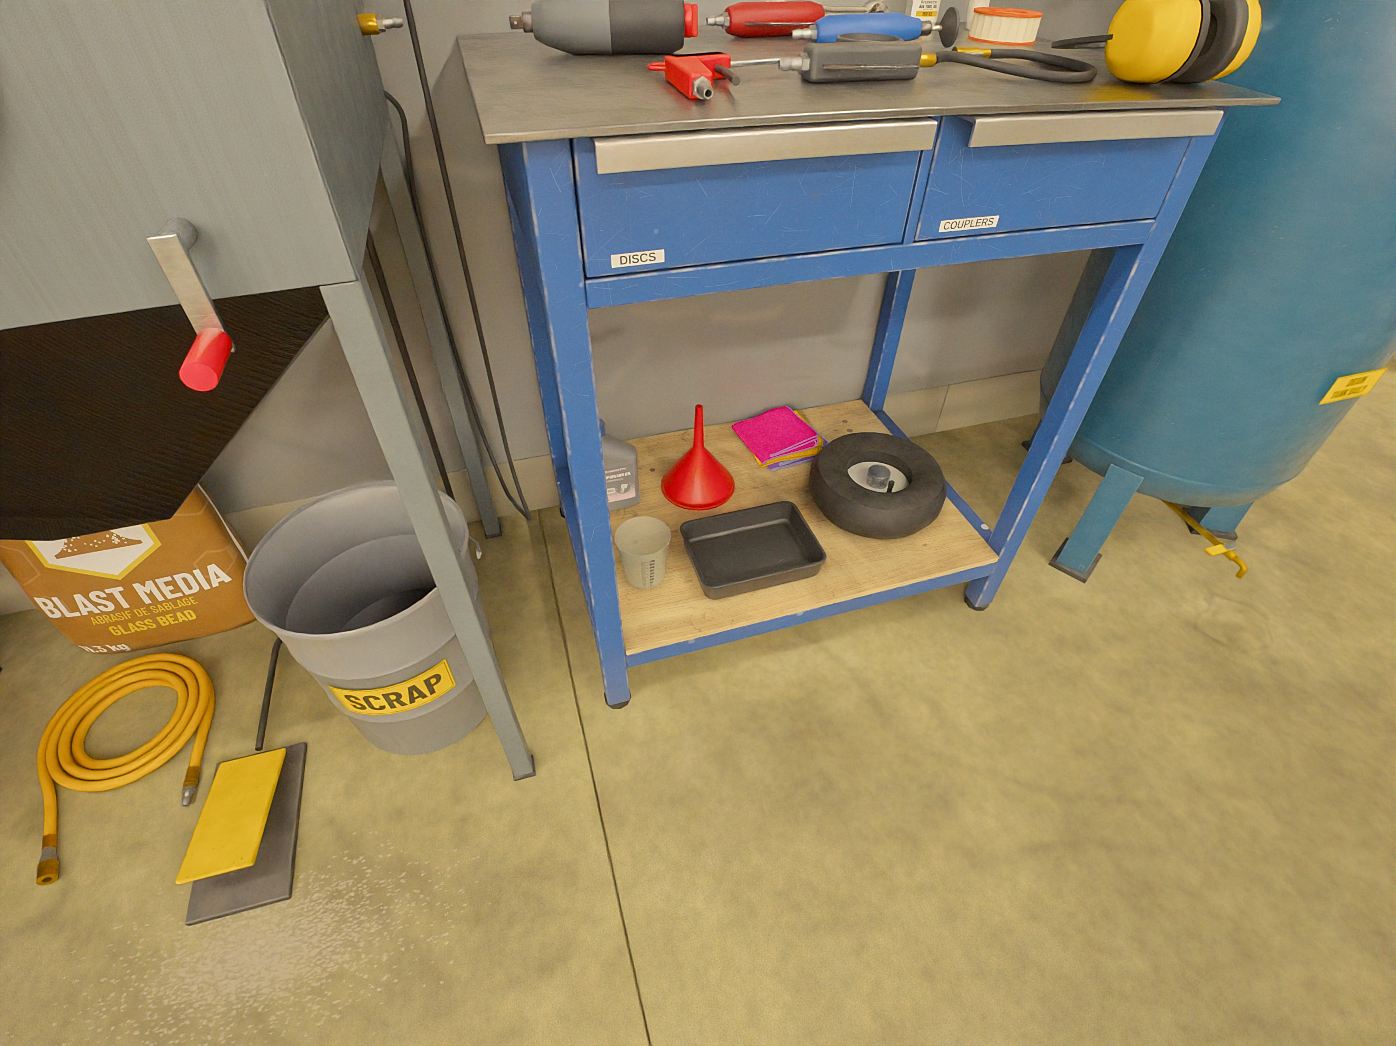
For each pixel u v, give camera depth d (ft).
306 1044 2.588
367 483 3.317
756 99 1.922
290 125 1.346
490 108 1.816
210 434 2.106
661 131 1.727
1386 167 2.586
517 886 3.052
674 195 1.944
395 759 3.499
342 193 1.581
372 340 1.702
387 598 3.781
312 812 3.282
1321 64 2.537
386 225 3.357
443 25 2.880
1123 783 3.432
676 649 3.530
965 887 3.064
